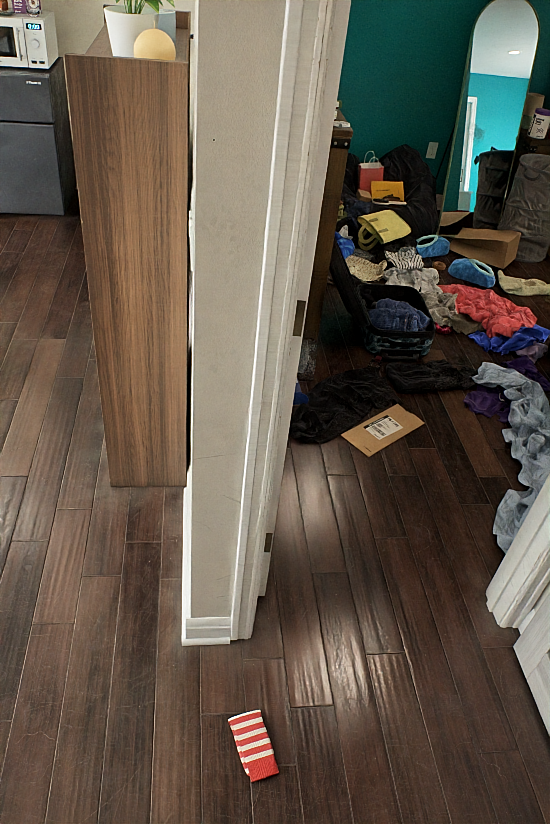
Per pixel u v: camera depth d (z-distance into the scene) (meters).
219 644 1.895
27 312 3.180
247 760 1.637
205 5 0.846
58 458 2.423
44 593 1.971
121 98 1.479
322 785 1.617
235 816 1.543
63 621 1.904
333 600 2.051
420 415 2.835
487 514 2.407
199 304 1.152
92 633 1.883
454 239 4.213
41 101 3.553
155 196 1.642
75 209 4.182
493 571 2.201
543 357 3.309
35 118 3.609
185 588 2.014
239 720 1.713
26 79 3.472
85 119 1.501
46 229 3.917
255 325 1.193
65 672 1.783
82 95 1.466
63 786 1.557
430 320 3.162
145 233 1.706
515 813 1.604
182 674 1.812
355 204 4.124
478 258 4.110
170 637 1.898
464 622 2.032
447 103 4.300
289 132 0.953
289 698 1.787
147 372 2.011
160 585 2.034
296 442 2.620
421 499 2.436
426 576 2.158
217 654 1.870
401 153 4.266
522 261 4.201
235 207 1.038
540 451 2.703
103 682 1.772
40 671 1.778
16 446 2.451
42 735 1.646
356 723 1.750
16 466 2.370
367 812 1.577
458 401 2.942
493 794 1.635
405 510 2.384
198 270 1.107
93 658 1.823
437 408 2.886
